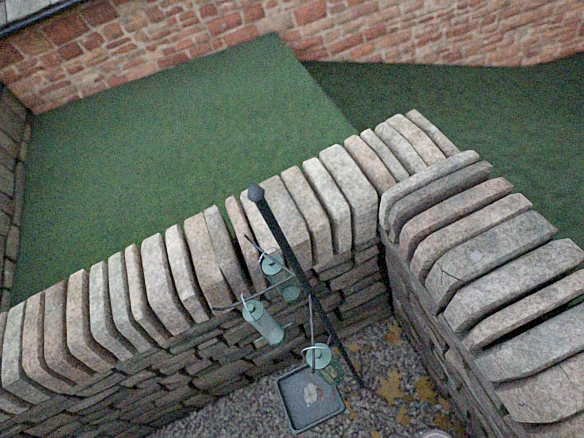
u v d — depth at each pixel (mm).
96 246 2961
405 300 1851
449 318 1244
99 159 3634
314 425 1265
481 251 1135
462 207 1236
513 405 1038
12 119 4054
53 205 3420
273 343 1261
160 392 2005
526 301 1031
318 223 1498
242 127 3321
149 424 2323
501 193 1250
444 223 1241
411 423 2025
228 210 1663
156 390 1989
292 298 1430
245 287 1595
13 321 1632
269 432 2180
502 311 1037
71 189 3507
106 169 3509
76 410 1820
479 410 1482
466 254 1144
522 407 995
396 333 2290
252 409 2269
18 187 3628
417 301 1632
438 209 1259
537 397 925
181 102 3791
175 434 2316
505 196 1277
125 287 1559
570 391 897
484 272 1135
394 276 1782
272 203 1609
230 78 3789
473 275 1114
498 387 1136
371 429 2051
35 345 1515
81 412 1854
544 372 942
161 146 3444
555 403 896
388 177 1514
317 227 1501
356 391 2180
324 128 3042
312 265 1659
